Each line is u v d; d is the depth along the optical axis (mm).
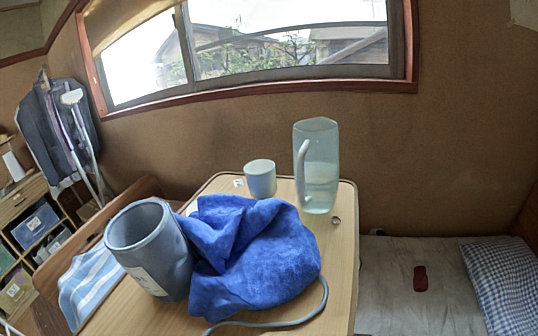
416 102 518
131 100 1021
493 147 461
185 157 965
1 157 738
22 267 666
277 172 829
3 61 589
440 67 435
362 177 715
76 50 849
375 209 766
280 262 255
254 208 307
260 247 281
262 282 239
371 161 672
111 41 775
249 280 236
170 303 242
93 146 1080
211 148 878
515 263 304
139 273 196
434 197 646
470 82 412
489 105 411
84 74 931
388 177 678
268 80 717
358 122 620
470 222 628
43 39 913
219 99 739
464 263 465
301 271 246
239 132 788
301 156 291
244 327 211
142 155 1093
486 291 317
